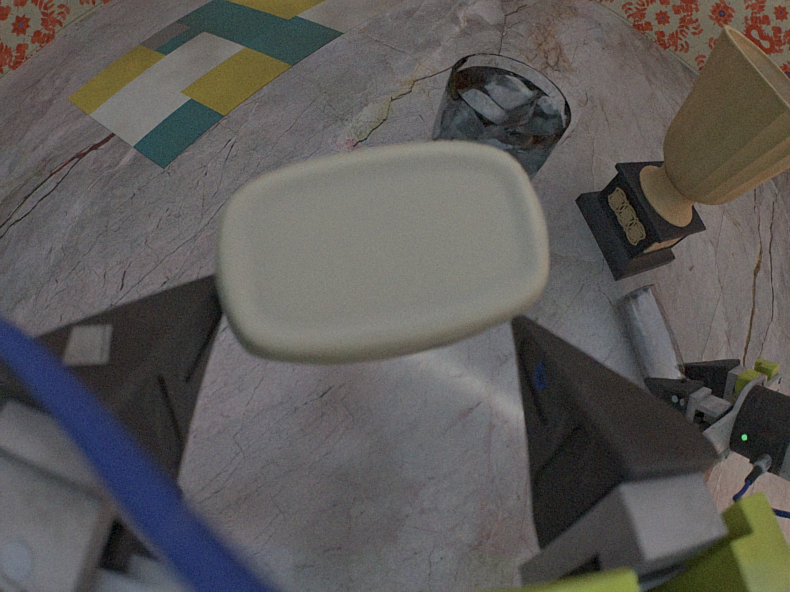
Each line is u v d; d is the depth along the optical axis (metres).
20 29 0.326
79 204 0.297
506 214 0.075
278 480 0.245
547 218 0.363
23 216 0.282
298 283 0.071
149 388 0.053
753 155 0.186
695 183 0.243
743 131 0.181
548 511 0.070
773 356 0.355
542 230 0.075
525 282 0.073
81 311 0.262
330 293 0.072
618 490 0.052
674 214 0.292
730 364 0.248
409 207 0.074
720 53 0.174
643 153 0.440
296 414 0.264
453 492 0.258
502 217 0.075
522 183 0.075
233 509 0.231
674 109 0.516
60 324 0.254
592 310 0.332
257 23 0.429
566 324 0.322
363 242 0.073
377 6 0.477
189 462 0.238
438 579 0.231
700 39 0.554
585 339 0.320
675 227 0.296
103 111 0.342
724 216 0.431
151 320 0.066
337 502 0.245
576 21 0.575
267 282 0.071
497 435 0.278
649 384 0.280
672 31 0.585
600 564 0.052
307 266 0.072
